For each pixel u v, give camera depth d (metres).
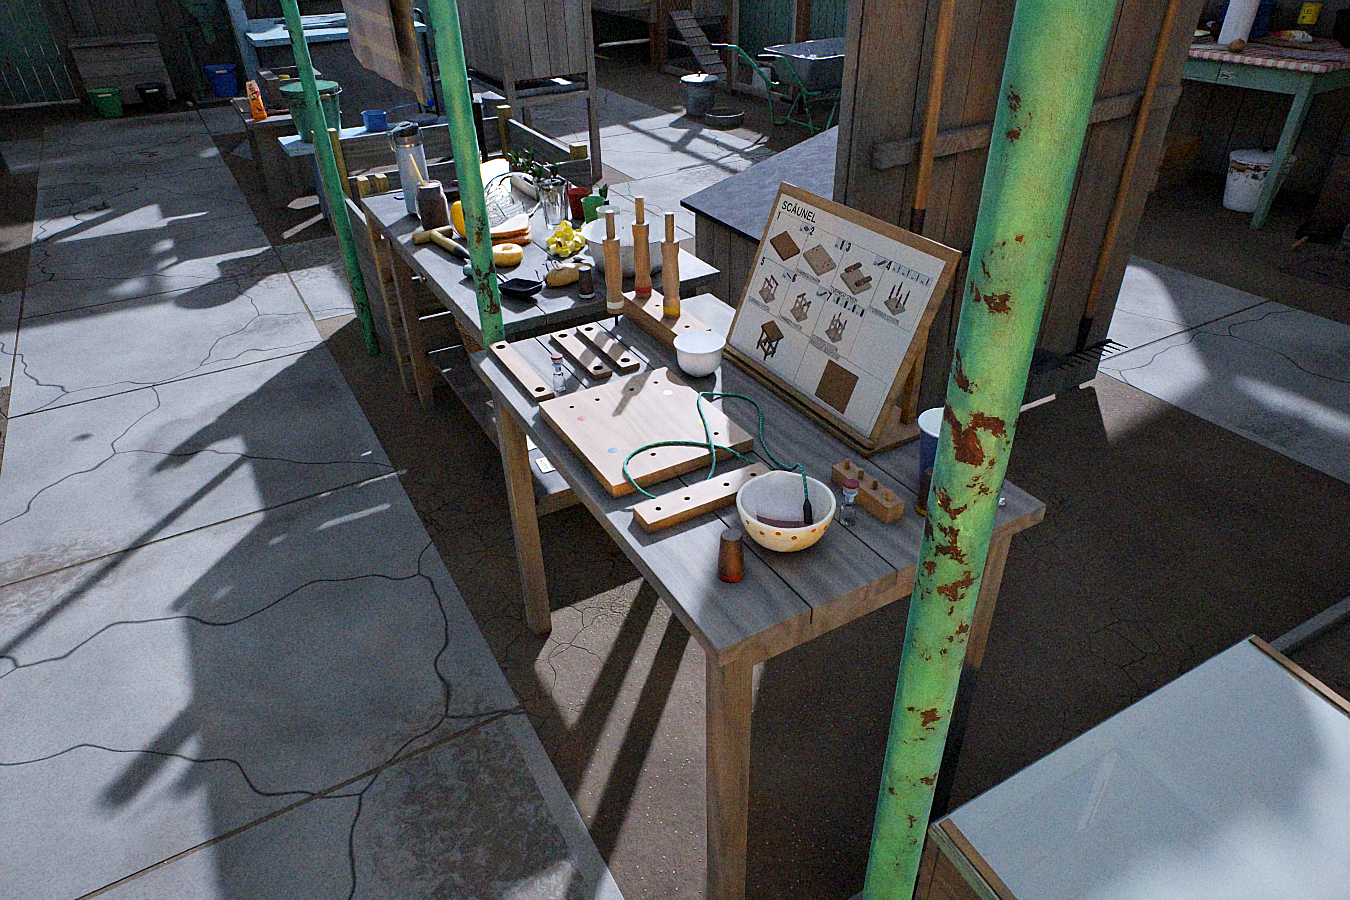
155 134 6.750
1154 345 3.362
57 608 2.301
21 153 6.322
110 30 7.586
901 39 2.028
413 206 2.570
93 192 5.482
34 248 4.640
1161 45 2.367
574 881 1.629
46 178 5.765
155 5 7.652
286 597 2.307
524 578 2.064
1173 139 5.046
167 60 7.867
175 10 7.731
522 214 2.415
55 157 6.214
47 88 7.685
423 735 1.917
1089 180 2.592
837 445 1.455
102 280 4.239
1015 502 1.310
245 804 1.790
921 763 0.764
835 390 1.486
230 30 7.887
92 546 2.513
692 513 1.294
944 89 2.160
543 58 4.994
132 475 2.813
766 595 1.156
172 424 3.076
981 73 2.196
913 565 1.203
